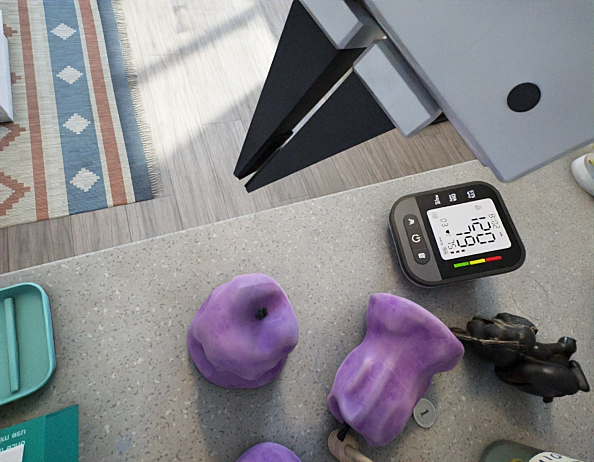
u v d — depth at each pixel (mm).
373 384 245
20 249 1093
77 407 249
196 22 1747
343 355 313
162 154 1366
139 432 253
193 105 1510
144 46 1592
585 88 62
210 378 258
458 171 455
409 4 72
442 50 72
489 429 316
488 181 461
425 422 303
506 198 455
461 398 322
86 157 1278
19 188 1171
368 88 97
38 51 1432
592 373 369
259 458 247
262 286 208
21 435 200
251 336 198
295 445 273
